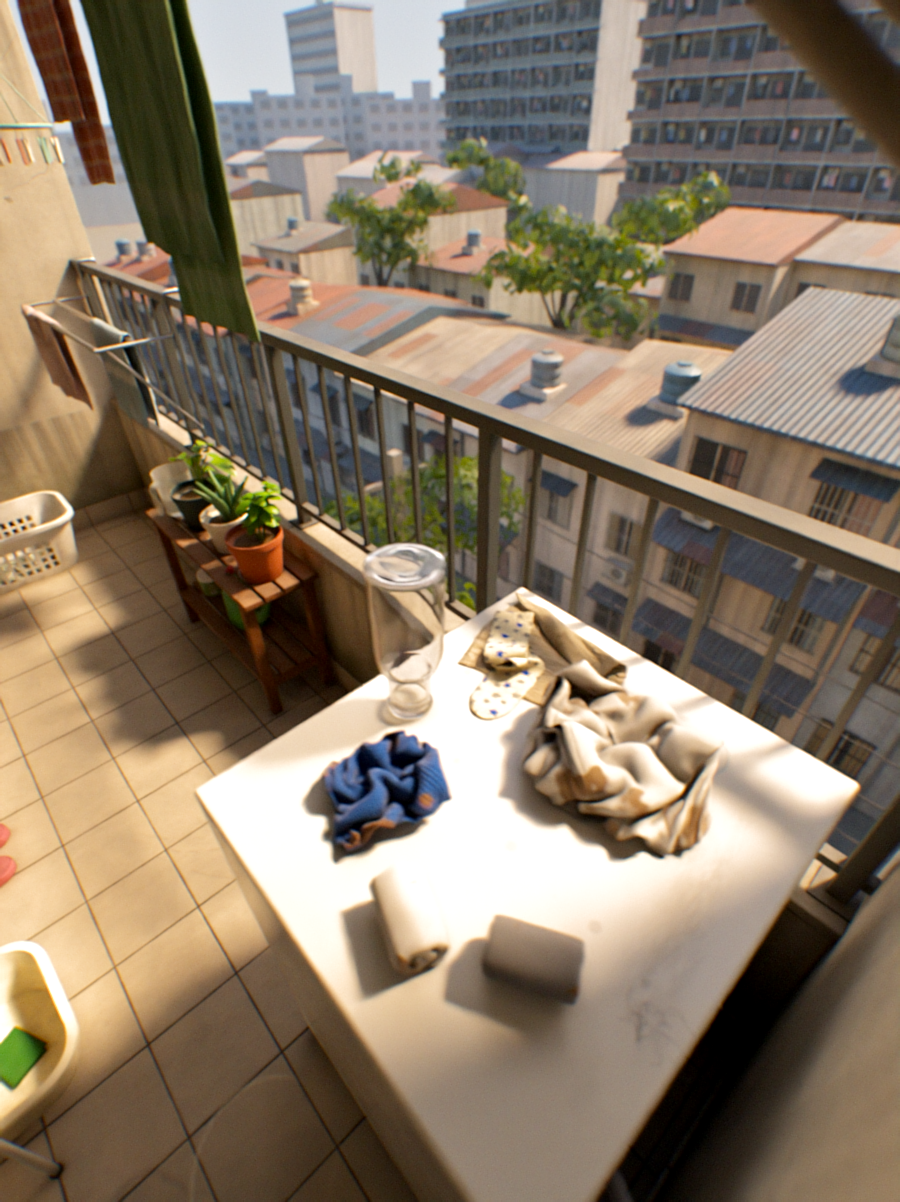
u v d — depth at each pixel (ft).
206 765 5.840
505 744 2.540
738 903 2.005
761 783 2.367
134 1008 4.219
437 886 2.070
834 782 2.364
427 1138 1.555
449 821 2.263
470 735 2.581
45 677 6.826
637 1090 1.620
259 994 4.277
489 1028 1.739
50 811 5.468
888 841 2.597
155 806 5.492
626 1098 1.607
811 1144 1.368
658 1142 3.611
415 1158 2.126
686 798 2.205
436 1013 1.771
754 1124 2.056
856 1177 1.035
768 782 2.370
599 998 1.794
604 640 3.040
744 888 2.044
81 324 8.167
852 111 0.760
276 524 5.372
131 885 4.916
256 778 2.428
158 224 3.534
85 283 7.867
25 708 6.461
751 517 2.397
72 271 7.836
